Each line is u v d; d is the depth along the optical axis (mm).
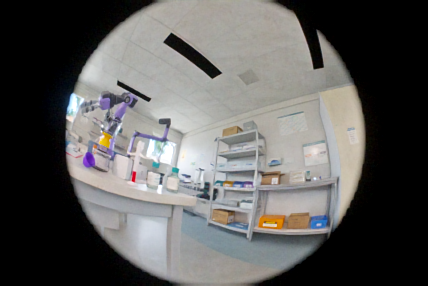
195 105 2825
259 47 1245
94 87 1894
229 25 993
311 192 1260
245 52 1386
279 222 1121
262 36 1056
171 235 288
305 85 1615
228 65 1677
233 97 2406
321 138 1416
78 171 120
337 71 960
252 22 884
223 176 2597
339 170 755
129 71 1714
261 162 2121
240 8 715
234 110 2839
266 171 1984
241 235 1433
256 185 1516
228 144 2762
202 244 1061
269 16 725
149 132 3554
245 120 2749
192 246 966
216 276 446
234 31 1076
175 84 2185
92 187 158
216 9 768
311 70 1263
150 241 805
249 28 985
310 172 1402
